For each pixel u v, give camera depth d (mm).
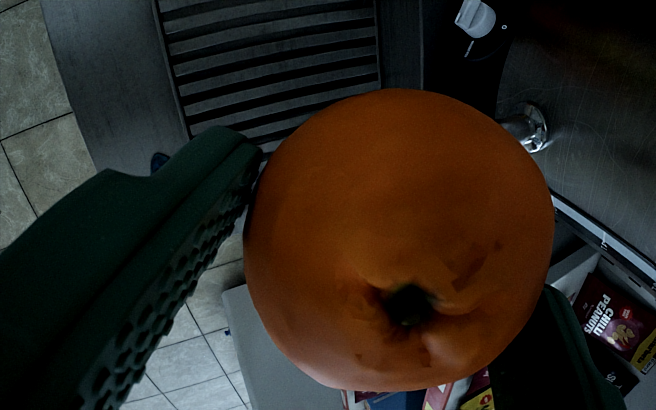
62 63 289
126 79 324
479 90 275
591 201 204
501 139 52
